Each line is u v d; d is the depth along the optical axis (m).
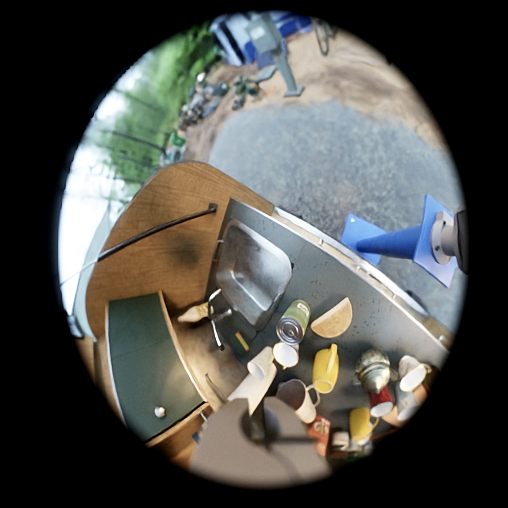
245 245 0.618
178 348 0.272
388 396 0.105
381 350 0.176
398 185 0.610
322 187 1.071
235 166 1.794
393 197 0.659
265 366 0.323
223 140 2.059
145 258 0.307
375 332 0.212
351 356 0.244
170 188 0.300
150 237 0.302
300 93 1.047
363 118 0.692
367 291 0.239
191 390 0.193
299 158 1.191
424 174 0.388
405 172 0.537
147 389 0.118
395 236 0.287
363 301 0.244
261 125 1.489
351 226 0.918
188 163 0.309
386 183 0.687
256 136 1.542
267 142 1.432
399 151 0.531
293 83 0.945
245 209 0.474
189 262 0.496
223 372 0.418
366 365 0.172
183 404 0.148
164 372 0.187
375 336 0.210
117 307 0.206
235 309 0.510
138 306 0.280
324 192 1.063
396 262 0.669
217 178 0.430
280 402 0.067
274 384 0.398
